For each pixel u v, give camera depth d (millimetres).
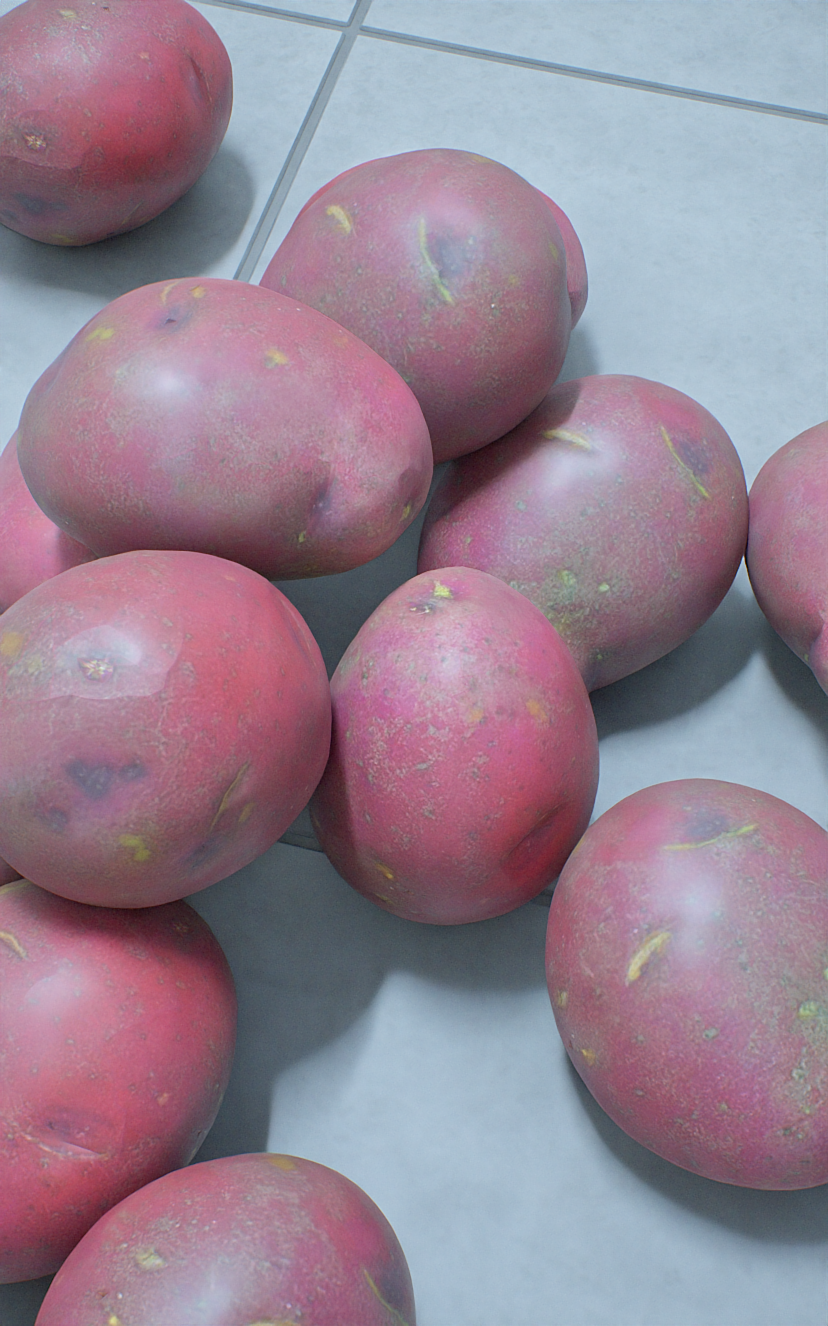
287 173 699
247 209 688
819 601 542
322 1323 419
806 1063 463
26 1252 455
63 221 641
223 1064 472
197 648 439
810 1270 494
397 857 491
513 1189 503
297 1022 525
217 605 448
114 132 622
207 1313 413
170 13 636
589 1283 491
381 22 741
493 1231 497
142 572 449
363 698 486
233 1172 436
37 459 483
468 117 715
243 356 473
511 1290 489
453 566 548
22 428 490
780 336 662
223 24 739
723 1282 492
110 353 474
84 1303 421
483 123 714
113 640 436
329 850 512
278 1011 527
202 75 641
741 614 600
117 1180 453
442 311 515
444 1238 496
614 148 708
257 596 459
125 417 468
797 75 731
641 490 541
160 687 434
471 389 523
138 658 435
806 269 679
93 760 434
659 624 549
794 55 737
